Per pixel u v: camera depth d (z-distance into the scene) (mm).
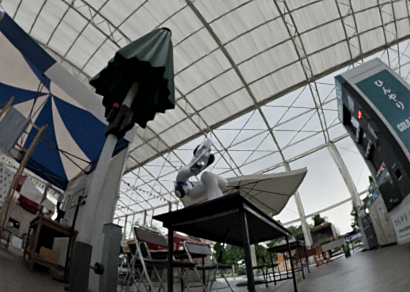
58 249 2322
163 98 1009
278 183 4538
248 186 5113
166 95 976
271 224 1198
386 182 1252
